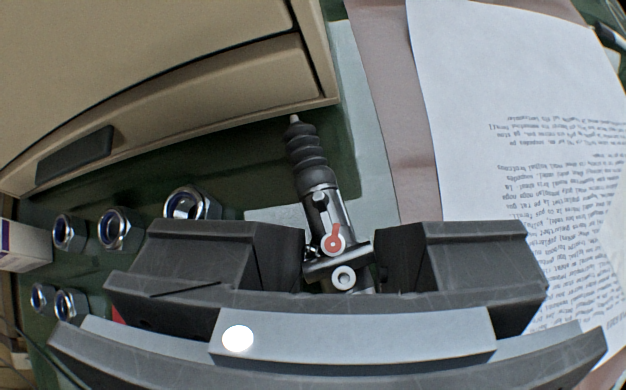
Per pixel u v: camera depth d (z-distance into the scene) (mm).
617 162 124
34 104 118
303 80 153
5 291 256
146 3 88
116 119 158
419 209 157
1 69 80
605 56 139
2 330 236
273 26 114
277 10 105
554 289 126
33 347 203
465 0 178
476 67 167
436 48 177
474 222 59
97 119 156
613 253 115
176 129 183
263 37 132
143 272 56
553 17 160
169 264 58
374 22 194
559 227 133
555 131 143
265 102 169
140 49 111
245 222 65
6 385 473
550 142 143
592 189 129
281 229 92
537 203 140
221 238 62
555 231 133
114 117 156
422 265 60
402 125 170
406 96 175
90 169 215
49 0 64
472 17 177
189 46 117
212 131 193
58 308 181
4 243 162
